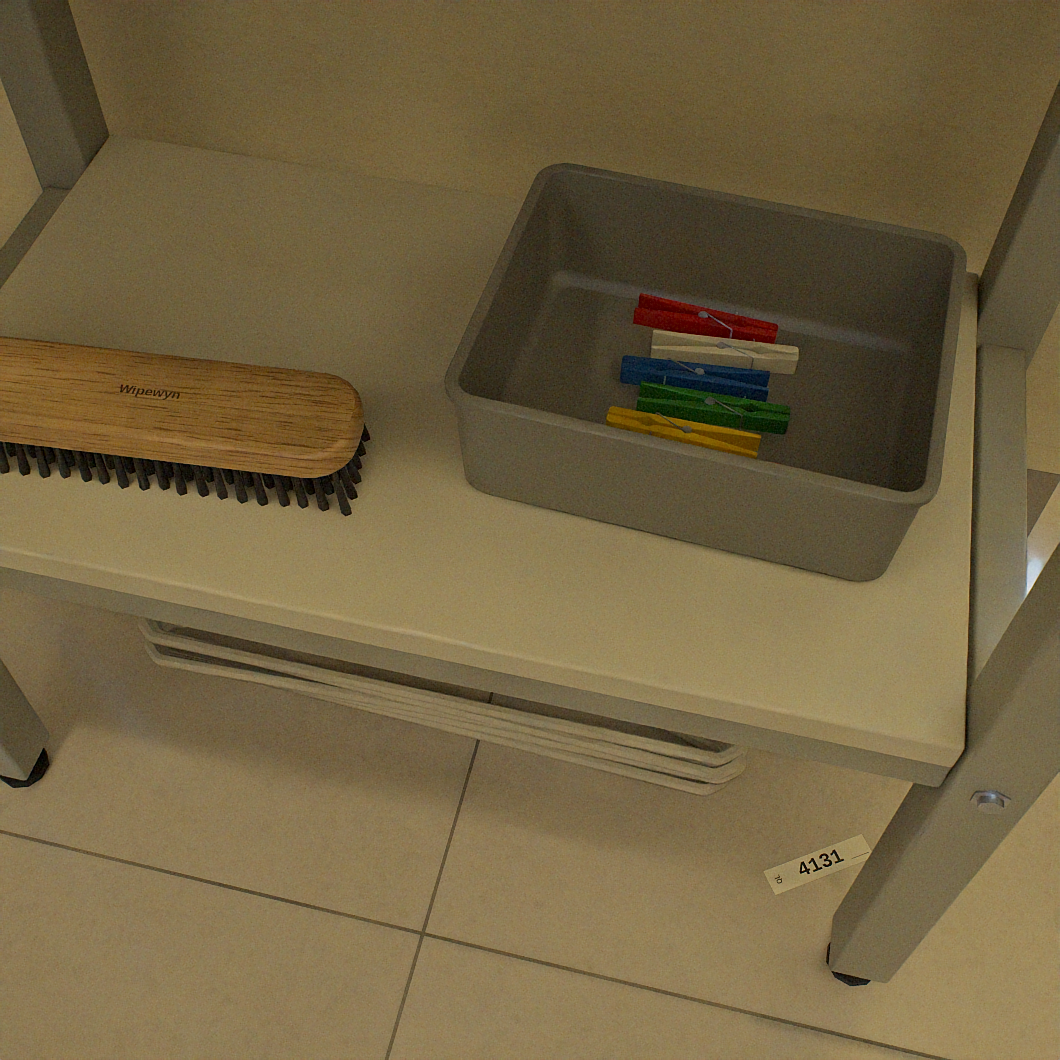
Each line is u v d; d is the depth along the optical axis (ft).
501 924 2.477
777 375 2.011
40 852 2.556
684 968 2.428
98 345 2.055
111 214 2.252
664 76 2.208
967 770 1.654
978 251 2.345
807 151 2.261
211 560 1.799
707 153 2.313
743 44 2.125
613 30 2.161
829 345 2.053
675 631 1.735
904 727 1.649
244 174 2.324
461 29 2.228
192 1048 2.332
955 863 1.878
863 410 1.968
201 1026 2.355
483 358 1.817
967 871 1.890
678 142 2.309
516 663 1.725
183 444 1.764
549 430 1.688
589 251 2.090
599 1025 2.363
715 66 2.170
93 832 2.583
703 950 2.450
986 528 1.924
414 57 2.297
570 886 2.524
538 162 2.419
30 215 2.342
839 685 1.686
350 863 2.549
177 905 2.493
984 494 1.964
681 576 1.790
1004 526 1.927
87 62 2.482
